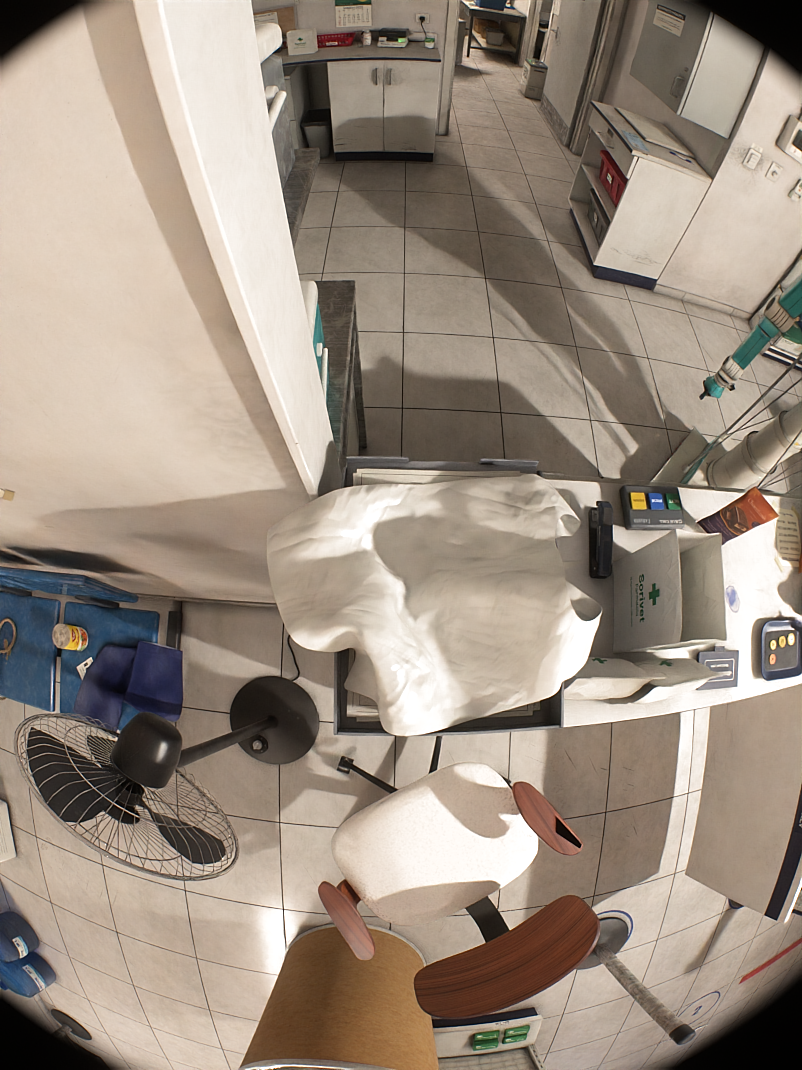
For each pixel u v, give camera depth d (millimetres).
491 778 1014
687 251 1844
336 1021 700
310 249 2223
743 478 1414
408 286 2138
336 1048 566
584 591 798
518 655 492
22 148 112
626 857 1402
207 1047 989
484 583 505
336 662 498
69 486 564
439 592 524
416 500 582
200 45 102
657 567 652
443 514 579
